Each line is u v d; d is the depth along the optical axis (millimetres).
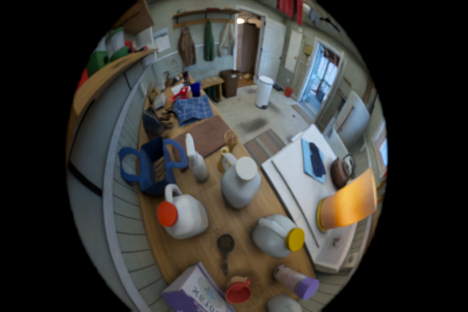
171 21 640
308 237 293
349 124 549
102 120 145
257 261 288
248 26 1763
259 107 2123
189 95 775
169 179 368
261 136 1728
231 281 227
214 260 295
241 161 230
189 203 238
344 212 153
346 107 547
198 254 303
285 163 451
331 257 143
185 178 448
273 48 1776
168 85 940
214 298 152
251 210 389
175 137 542
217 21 983
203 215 297
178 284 126
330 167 435
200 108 655
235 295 192
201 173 366
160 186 324
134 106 437
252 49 2548
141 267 122
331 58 1237
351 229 127
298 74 1941
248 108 2103
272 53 1910
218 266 282
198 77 1829
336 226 185
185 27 854
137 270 100
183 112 590
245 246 322
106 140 172
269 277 243
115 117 236
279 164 449
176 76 935
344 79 683
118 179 206
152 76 1058
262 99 1956
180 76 951
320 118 1913
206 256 301
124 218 170
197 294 124
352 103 403
